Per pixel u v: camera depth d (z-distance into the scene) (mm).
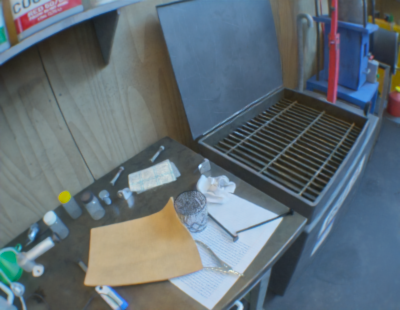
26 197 692
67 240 638
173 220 618
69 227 678
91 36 653
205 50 874
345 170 815
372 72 1318
